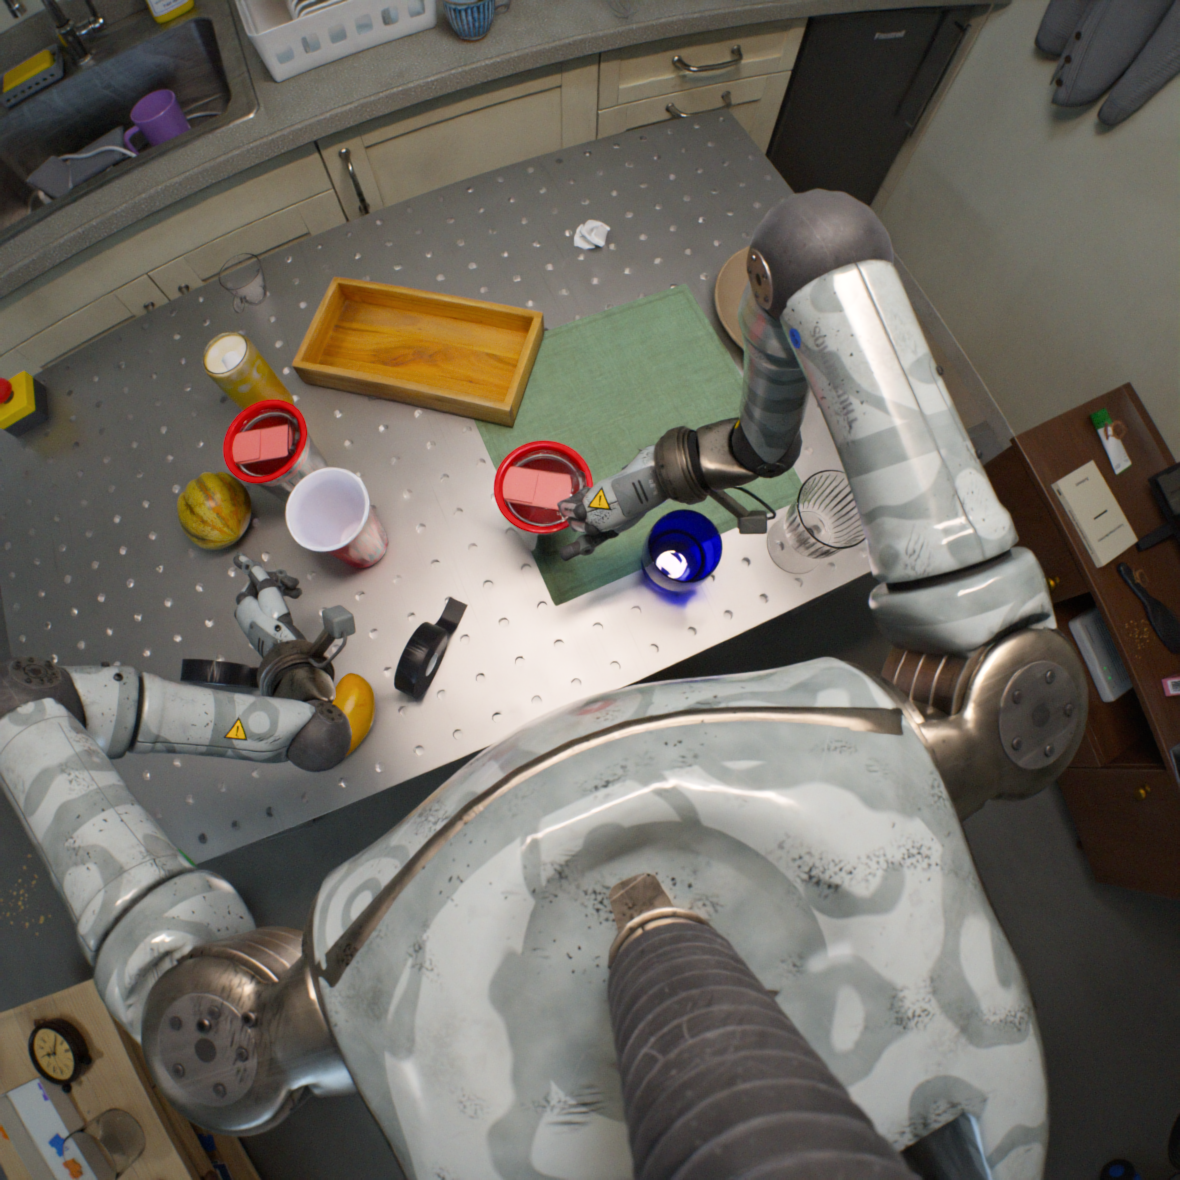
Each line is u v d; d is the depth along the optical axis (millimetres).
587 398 849
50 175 915
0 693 290
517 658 787
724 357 866
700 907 212
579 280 893
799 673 264
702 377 858
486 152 1062
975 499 253
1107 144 993
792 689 249
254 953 237
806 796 204
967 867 209
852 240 264
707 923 210
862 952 190
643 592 794
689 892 213
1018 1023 184
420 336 857
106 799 277
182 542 802
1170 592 1095
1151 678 1056
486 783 233
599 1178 169
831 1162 70
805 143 1355
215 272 1028
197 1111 203
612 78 993
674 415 845
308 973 222
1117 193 1031
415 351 852
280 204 965
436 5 881
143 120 953
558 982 202
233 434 677
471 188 938
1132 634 1075
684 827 209
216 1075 206
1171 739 1029
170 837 718
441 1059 181
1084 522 1105
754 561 804
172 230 902
